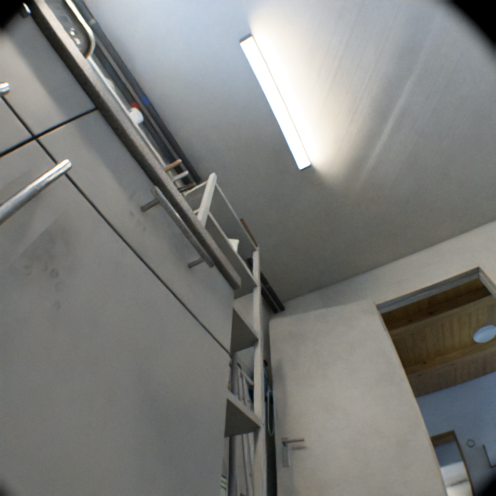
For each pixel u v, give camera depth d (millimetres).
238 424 946
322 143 1965
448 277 2136
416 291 2223
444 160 1978
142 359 339
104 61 1602
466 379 3715
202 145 2005
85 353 274
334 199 2212
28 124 305
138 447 283
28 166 289
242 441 1302
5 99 284
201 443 371
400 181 2098
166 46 1641
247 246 1747
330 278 2685
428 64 1618
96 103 444
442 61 1596
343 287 2637
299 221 2338
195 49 1650
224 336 546
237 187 2183
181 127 1935
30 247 261
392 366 1812
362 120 1859
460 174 2031
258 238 2449
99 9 1507
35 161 299
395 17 1481
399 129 1876
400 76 1678
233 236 1708
